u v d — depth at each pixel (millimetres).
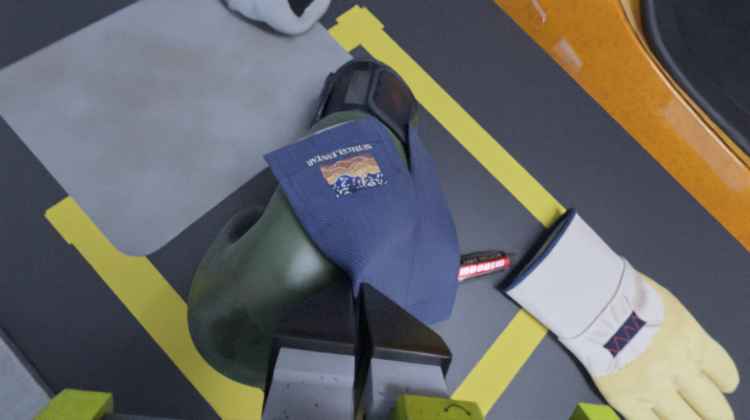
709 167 500
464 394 310
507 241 358
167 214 300
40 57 314
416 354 100
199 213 305
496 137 389
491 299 339
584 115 421
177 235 299
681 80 494
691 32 607
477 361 321
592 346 318
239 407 276
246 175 322
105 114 312
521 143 393
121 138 309
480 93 400
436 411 80
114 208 293
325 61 369
